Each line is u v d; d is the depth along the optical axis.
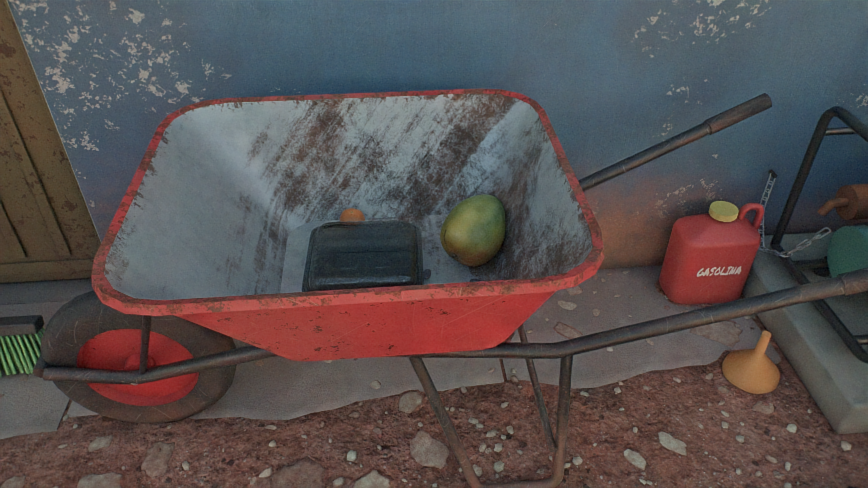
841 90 1.606
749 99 1.598
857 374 1.461
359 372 1.589
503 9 1.410
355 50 1.437
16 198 1.667
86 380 1.314
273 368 1.599
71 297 1.790
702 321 1.106
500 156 1.416
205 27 1.379
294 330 1.028
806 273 1.722
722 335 1.682
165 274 1.058
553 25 1.443
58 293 1.802
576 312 1.749
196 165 1.296
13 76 1.482
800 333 1.562
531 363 1.447
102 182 1.578
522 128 1.375
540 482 1.342
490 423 1.477
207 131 1.357
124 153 1.537
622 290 1.817
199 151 1.326
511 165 1.387
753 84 1.575
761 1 1.454
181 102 1.475
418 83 1.495
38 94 1.511
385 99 1.394
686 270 1.704
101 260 0.974
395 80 1.487
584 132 1.610
